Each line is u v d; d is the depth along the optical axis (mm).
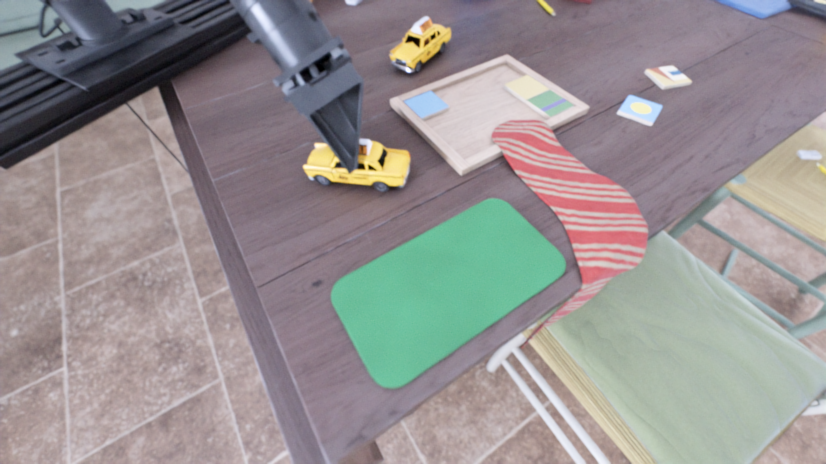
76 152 1542
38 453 875
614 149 420
